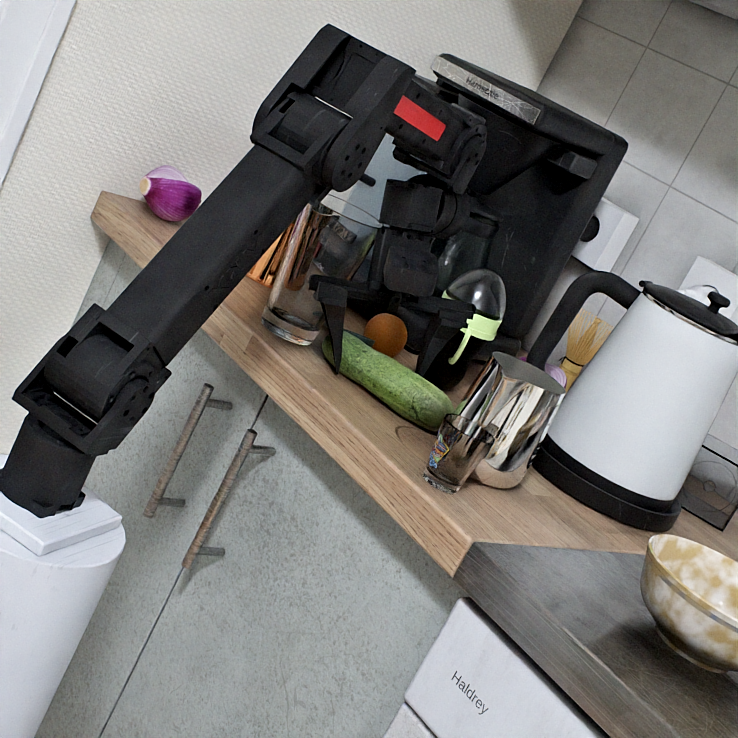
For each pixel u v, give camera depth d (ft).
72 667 4.993
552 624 3.238
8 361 5.306
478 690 3.427
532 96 4.817
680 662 3.349
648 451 4.194
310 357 4.328
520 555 3.528
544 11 5.981
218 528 4.465
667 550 3.607
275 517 4.256
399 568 3.817
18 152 4.854
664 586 3.322
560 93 6.093
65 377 3.132
